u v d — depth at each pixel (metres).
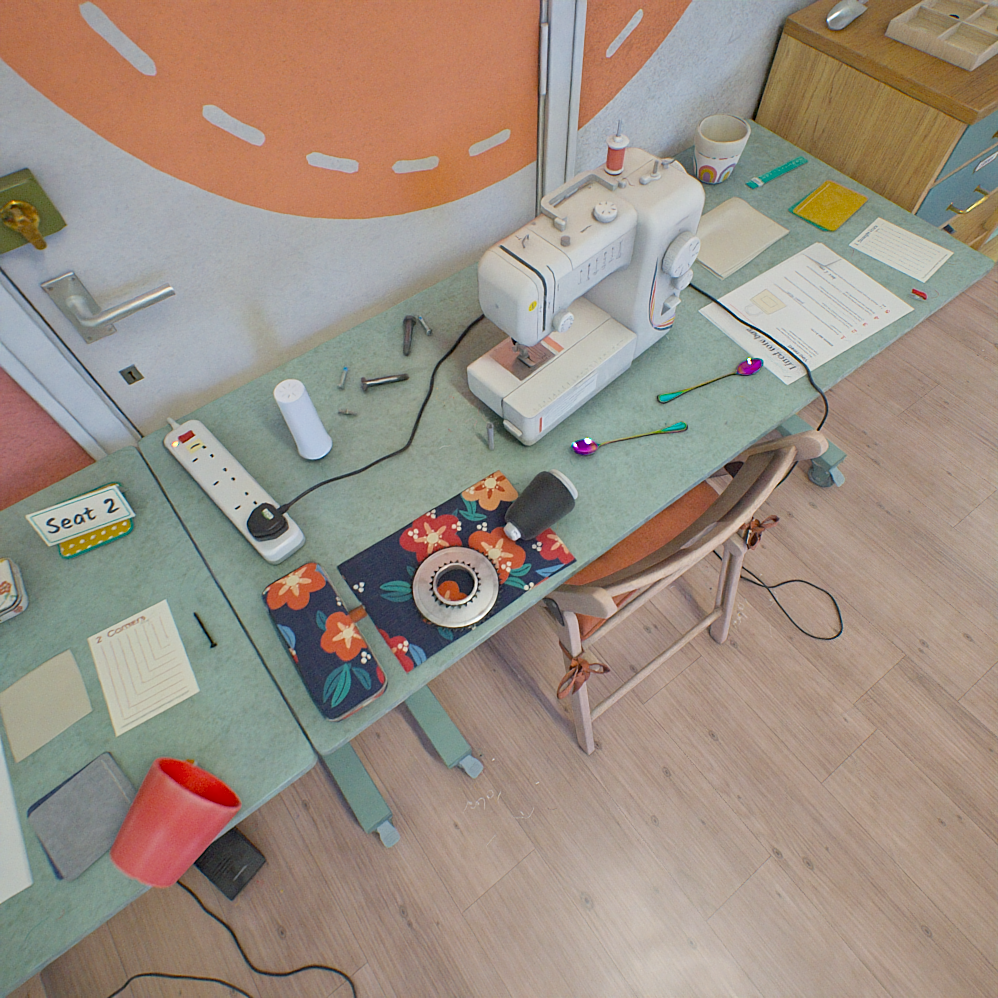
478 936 1.355
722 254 1.258
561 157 1.258
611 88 1.236
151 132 0.831
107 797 0.807
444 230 1.228
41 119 0.758
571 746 1.531
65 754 0.838
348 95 0.948
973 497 1.832
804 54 1.385
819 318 1.173
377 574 0.947
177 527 0.996
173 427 1.064
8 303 0.850
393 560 0.956
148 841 0.708
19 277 0.854
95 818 0.796
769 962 1.324
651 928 1.355
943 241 1.264
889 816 1.447
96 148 0.808
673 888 1.388
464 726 1.559
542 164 1.259
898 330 1.156
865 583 1.714
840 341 1.145
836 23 1.349
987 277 2.247
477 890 1.394
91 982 1.337
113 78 0.772
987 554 1.747
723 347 1.148
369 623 0.913
